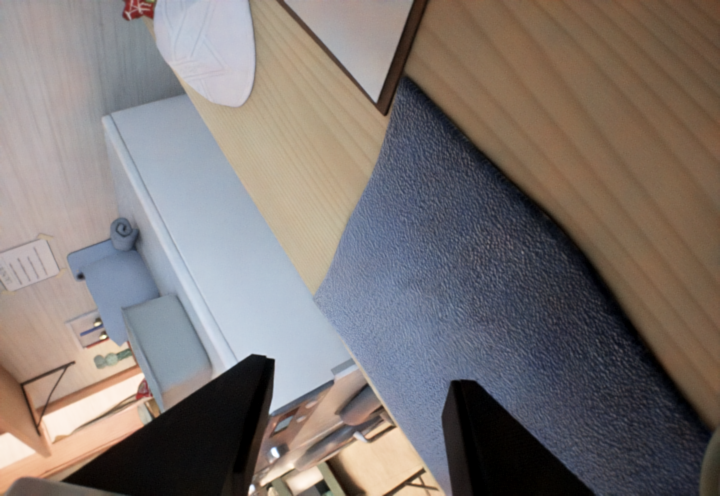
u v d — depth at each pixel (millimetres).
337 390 896
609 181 231
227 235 893
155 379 799
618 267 243
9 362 1637
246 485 86
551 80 238
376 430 2917
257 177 585
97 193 1256
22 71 877
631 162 218
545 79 240
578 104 230
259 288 854
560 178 254
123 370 2223
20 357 1653
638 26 194
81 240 1364
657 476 256
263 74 483
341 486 3825
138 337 831
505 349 330
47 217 1216
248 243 895
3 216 1126
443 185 324
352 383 927
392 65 324
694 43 179
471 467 88
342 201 445
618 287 247
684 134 194
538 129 254
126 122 973
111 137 949
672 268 219
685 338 224
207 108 644
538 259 279
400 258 395
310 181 481
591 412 284
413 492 2808
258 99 511
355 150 400
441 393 415
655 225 219
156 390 1017
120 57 980
